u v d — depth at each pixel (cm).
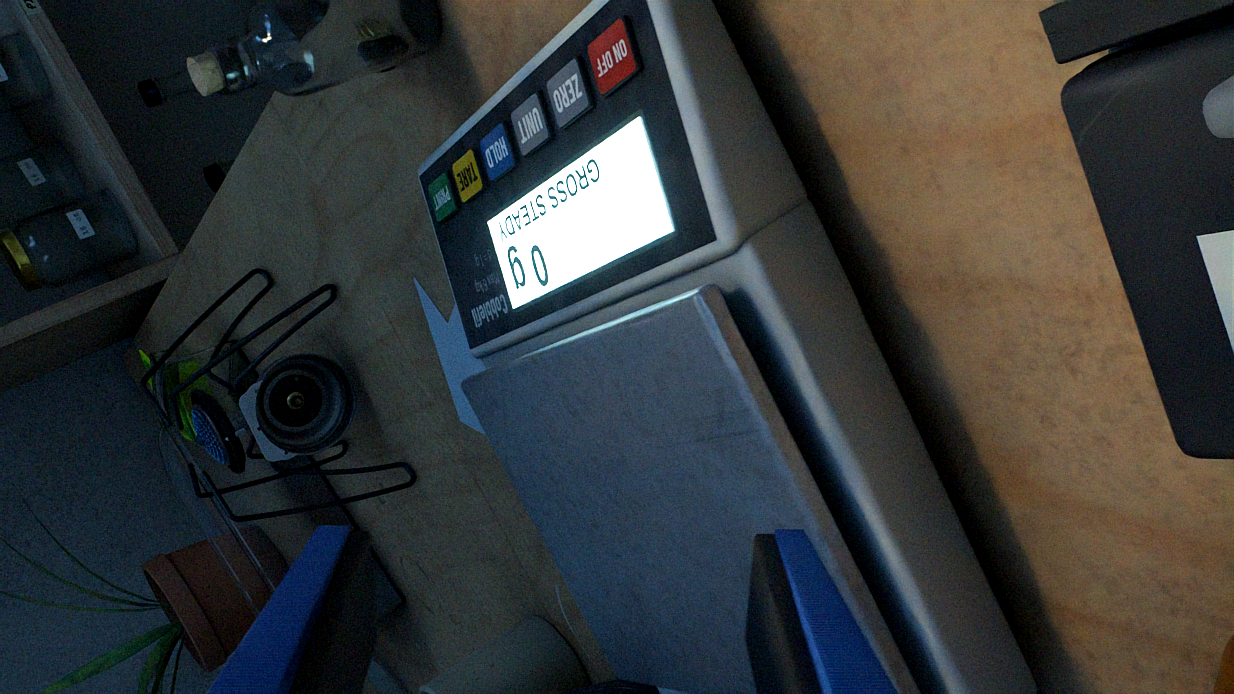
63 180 147.3
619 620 45.9
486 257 44.6
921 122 29.9
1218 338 18.6
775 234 32.0
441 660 95.6
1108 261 27.5
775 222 32.2
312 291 76.1
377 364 72.8
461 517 74.1
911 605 33.0
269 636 8.5
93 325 129.8
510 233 42.2
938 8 27.8
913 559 33.0
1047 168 27.6
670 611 41.8
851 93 31.3
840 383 32.5
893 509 32.9
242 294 90.2
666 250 33.7
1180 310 18.9
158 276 123.6
